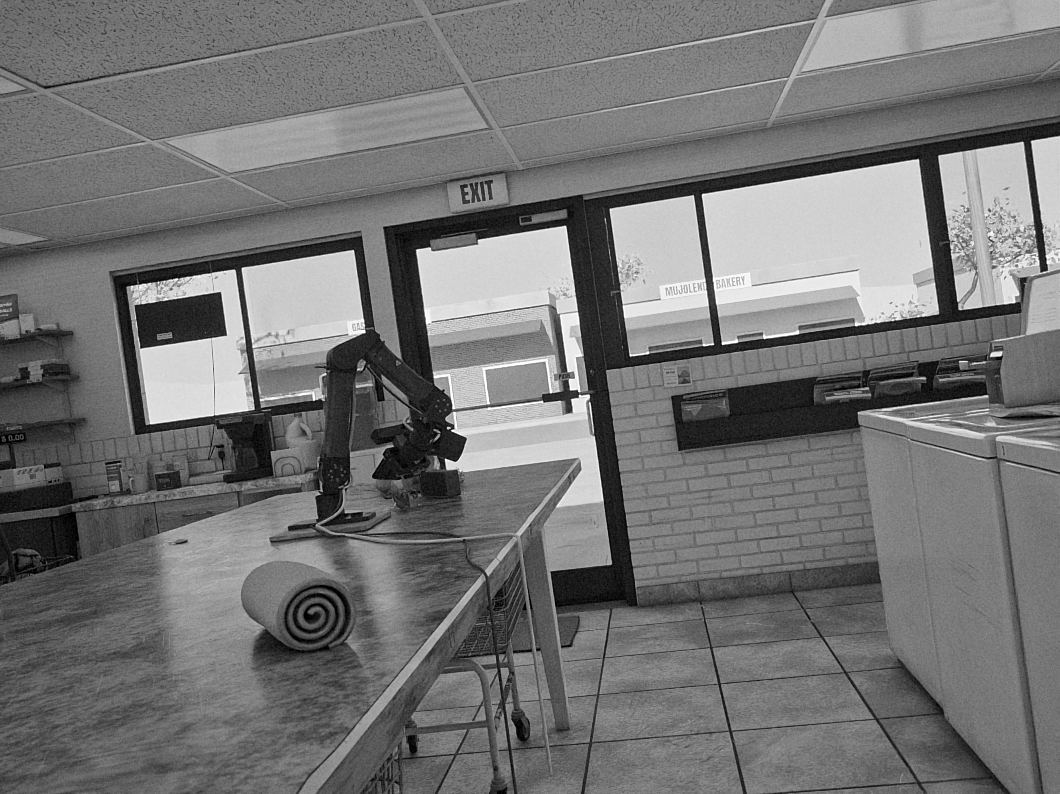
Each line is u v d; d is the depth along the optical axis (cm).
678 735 291.8
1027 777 205.8
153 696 91.0
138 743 77.3
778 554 450.3
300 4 247.1
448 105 348.5
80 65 267.9
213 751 72.9
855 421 437.1
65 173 365.5
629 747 287.1
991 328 435.6
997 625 211.6
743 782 253.2
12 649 123.1
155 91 294.4
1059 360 263.4
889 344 441.3
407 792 276.3
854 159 444.8
